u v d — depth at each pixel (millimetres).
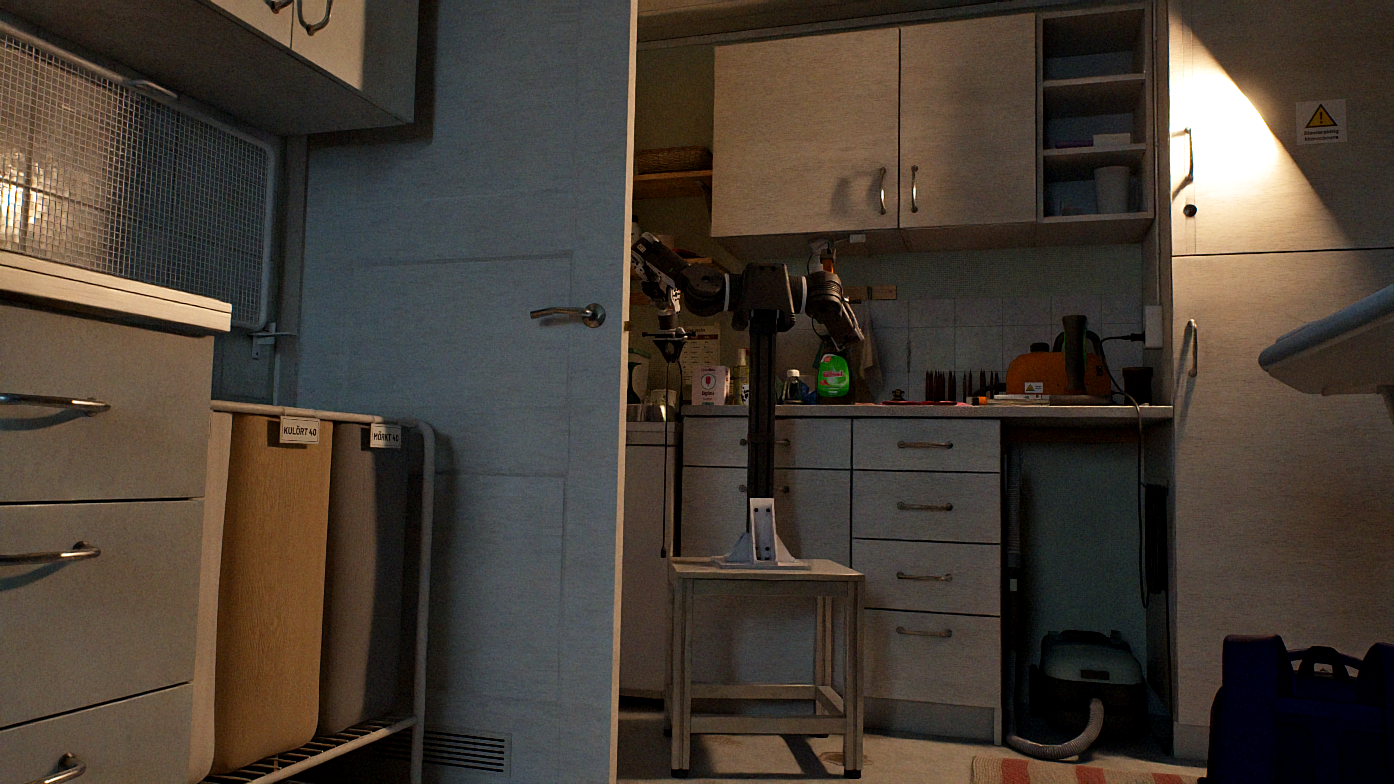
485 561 2142
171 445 1207
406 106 2125
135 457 1157
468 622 2142
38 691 1041
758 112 3301
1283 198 2593
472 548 2153
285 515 1691
